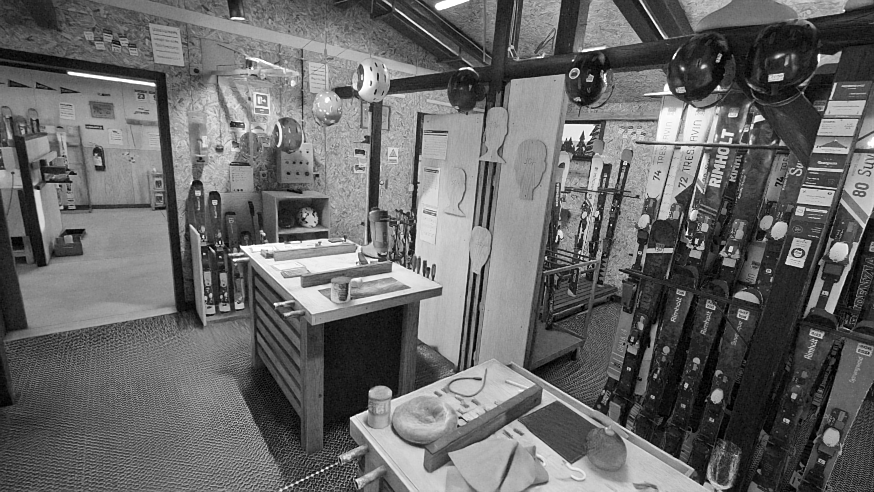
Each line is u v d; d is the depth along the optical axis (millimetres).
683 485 1126
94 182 7751
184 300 3778
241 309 3880
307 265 2517
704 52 1481
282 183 4110
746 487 2209
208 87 3499
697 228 1916
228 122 3663
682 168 1957
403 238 4445
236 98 3657
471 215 2744
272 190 4063
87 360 2883
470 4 3557
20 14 2709
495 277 2624
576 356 3412
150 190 8024
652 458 1221
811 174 1406
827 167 1372
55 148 7290
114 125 7738
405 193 5146
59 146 7213
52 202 5623
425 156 3073
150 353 3046
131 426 2296
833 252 1528
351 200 4669
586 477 1127
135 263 4967
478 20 3790
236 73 3323
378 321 2342
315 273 2180
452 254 2943
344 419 2490
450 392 1470
